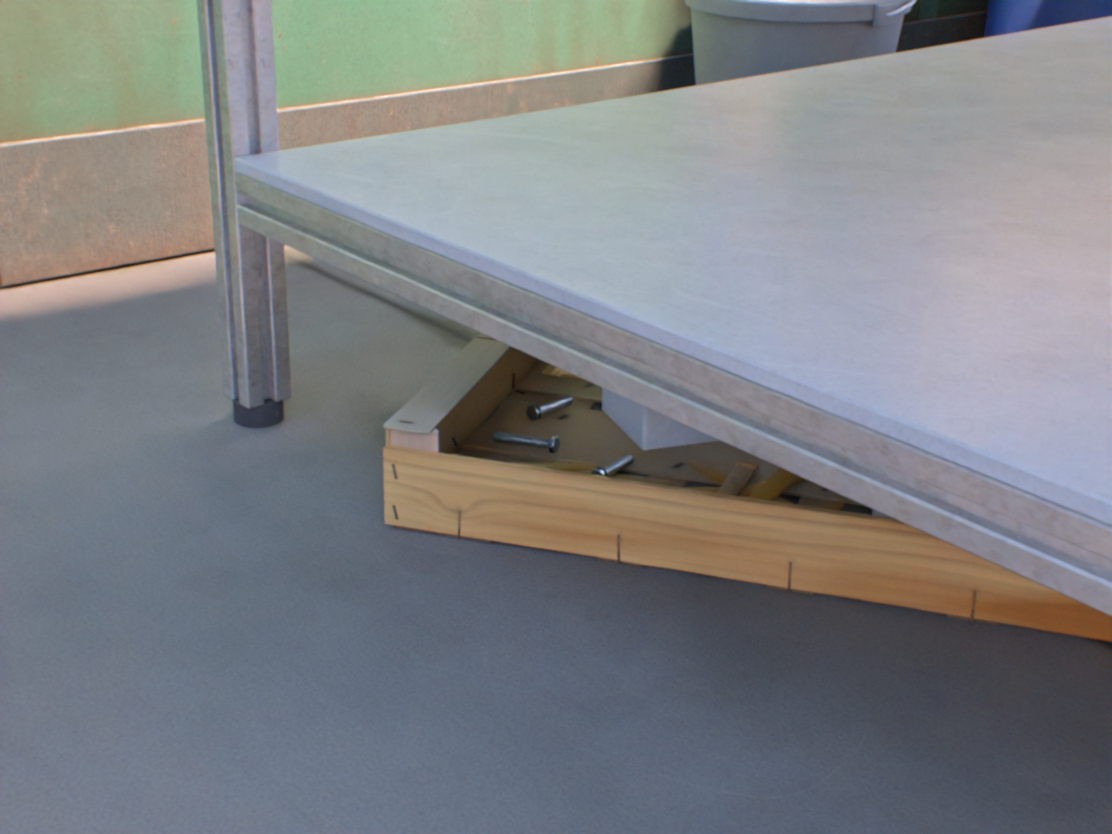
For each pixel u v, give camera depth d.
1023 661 1.038
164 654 1.028
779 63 1.956
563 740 0.945
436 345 1.556
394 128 1.920
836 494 1.247
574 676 1.009
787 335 0.908
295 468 1.289
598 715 0.970
